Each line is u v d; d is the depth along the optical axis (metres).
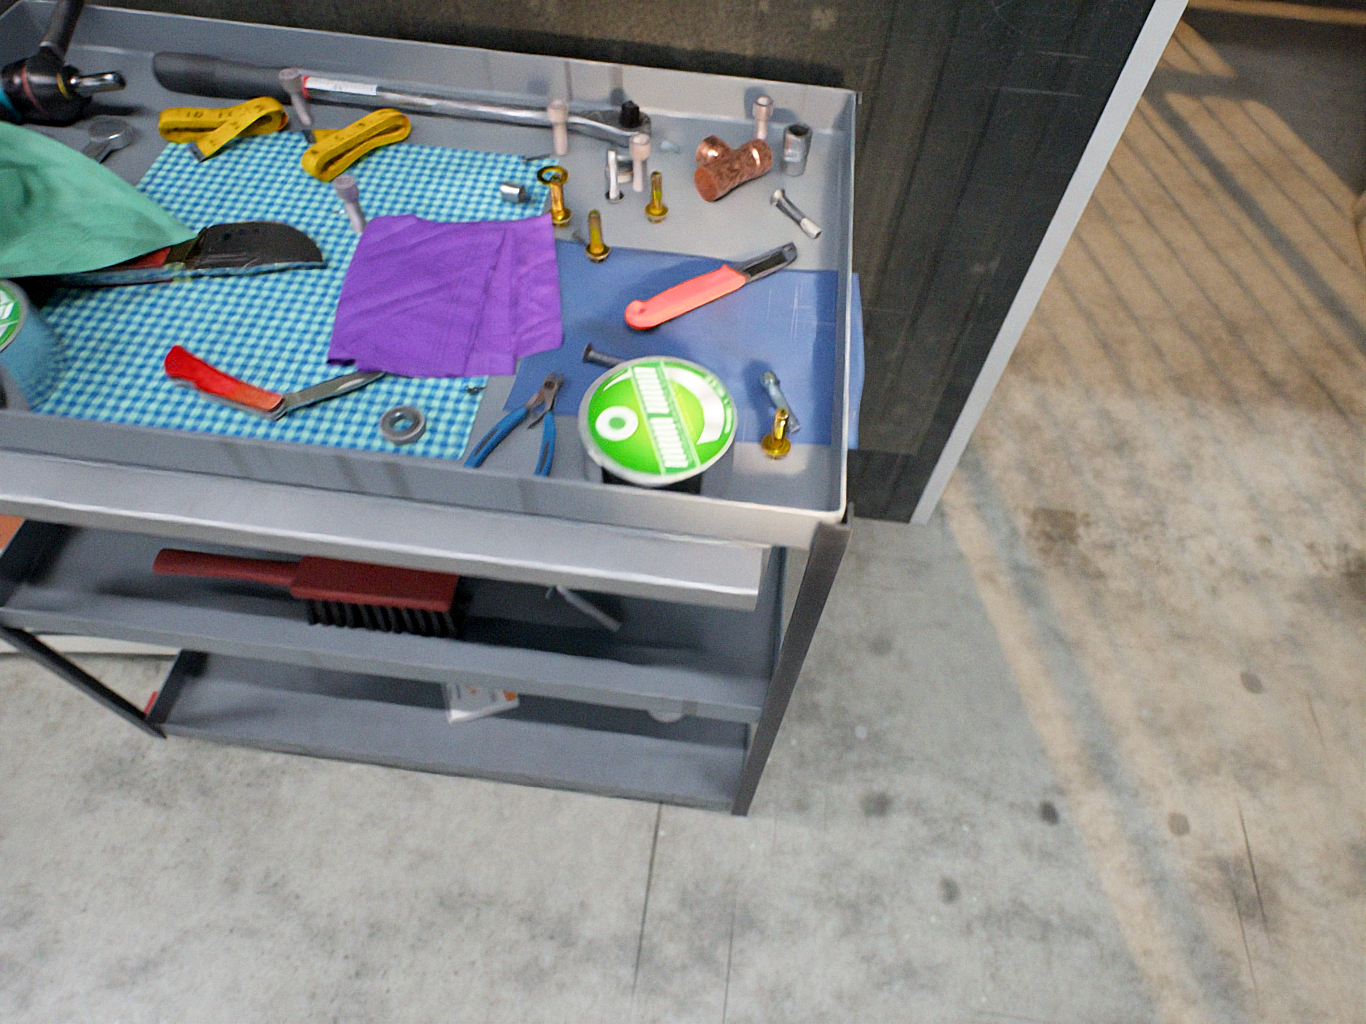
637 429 0.531
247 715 1.148
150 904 1.136
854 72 0.870
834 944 1.148
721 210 0.733
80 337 0.616
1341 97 2.430
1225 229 2.064
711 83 0.782
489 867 1.182
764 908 1.169
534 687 0.815
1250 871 1.226
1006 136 0.907
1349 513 1.597
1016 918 1.176
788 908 1.170
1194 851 1.238
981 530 1.537
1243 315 1.893
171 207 0.700
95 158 0.720
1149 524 1.562
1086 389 1.745
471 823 1.213
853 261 1.067
